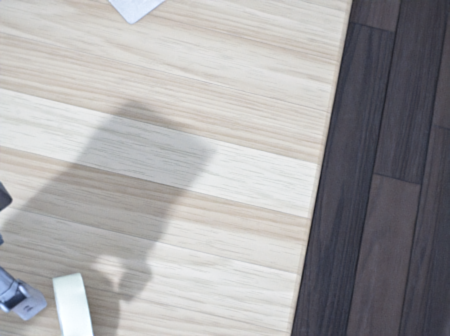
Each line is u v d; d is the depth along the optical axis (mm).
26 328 802
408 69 1866
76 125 853
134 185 845
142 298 820
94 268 822
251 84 883
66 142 847
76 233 828
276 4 907
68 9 880
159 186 847
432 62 1876
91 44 874
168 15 890
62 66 865
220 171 858
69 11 879
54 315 808
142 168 850
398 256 1766
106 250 827
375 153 1814
